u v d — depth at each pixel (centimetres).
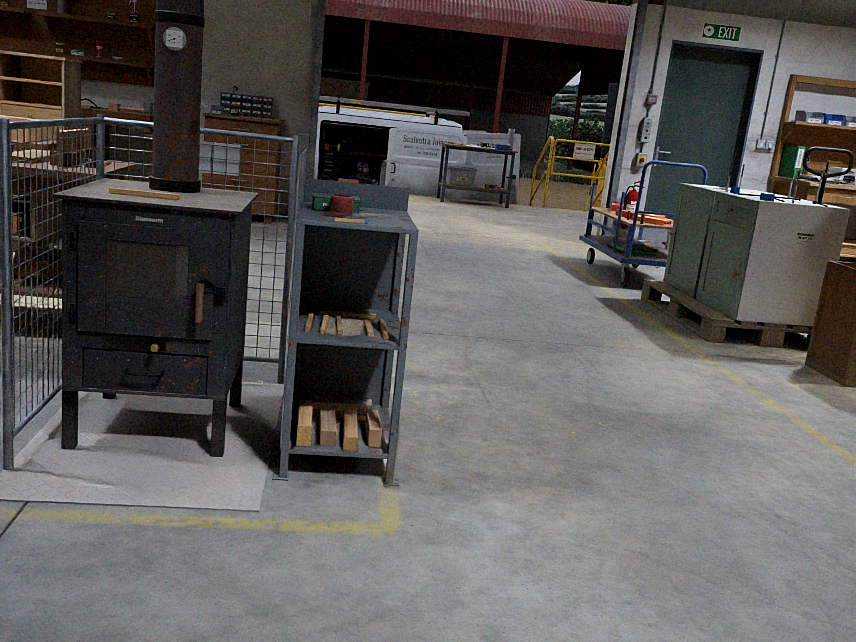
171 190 286.4
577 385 399.8
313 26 805.3
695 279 572.0
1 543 215.9
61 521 229.3
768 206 499.9
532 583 223.3
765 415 385.6
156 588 203.4
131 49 792.1
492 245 817.4
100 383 268.2
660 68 848.2
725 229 534.5
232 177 781.3
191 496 249.6
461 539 242.3
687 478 304.0
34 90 606.8
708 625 213.2
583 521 261.7
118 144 813.6
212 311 264.5
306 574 216.0
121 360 267.1
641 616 213.8
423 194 1251.7
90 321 261.4
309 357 307.1
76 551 215.7
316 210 273.1
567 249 845.0
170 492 250.7
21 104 573.6
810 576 243.6
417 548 234.7
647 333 521.0
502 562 232.2
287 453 266.5
